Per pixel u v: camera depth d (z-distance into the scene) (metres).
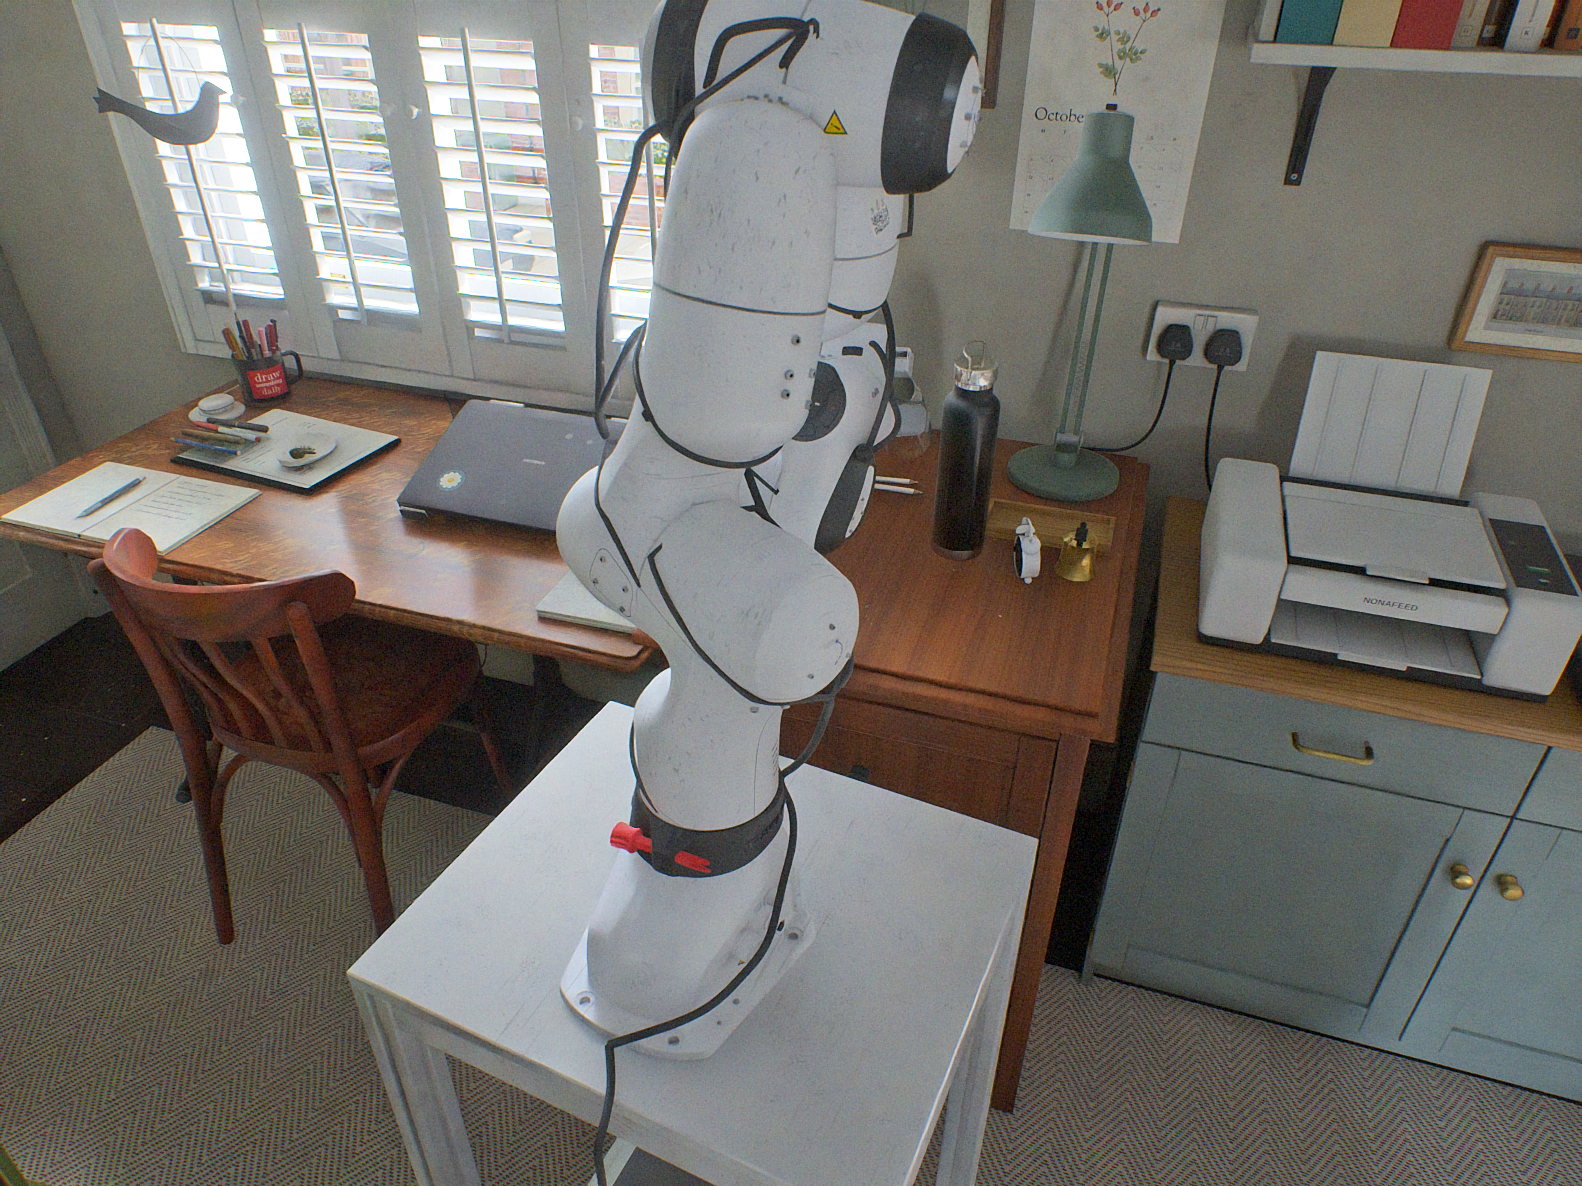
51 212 2.294
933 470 1.716
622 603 0.741
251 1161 1.594
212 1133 1.630
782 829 0.880
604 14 1.670
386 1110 1.661
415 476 1.753
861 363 1.053
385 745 1.681
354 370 2.191
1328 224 1.539
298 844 2.119
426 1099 0.960
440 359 2.112
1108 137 1.198
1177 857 1.630
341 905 1.993
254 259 2.238
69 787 2.250
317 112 1.878
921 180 0.677
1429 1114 1.660
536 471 1.731
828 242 0.644
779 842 0.869
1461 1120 1.652
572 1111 0.829
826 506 0.965
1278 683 1.399
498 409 1.837
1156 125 1.540
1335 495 1.509
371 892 1.725
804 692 0.689
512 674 2.555
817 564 0.682
